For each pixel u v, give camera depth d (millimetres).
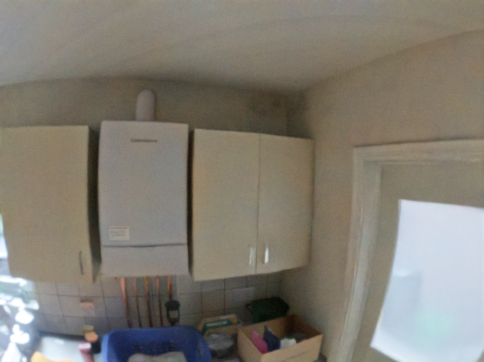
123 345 1076
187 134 1134
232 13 719
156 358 1082
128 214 1053
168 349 1259
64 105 1159
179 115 1406
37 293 1115
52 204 904
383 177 1065
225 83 1442
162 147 1095
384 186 1059
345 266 1144
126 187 1046
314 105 1380
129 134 1038
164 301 1417
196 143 1127
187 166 1145
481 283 550
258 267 1269
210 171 1156
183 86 1403
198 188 1140
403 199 963
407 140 832
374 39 771
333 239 1239
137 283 1356
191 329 1203
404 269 937
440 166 778
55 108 1139
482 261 569
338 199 1215
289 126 1630
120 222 1041
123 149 1033
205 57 1078
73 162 934
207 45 958
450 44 565
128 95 1293
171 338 1182
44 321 1121
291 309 1559
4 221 804
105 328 1280
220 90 1485
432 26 553
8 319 923
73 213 942
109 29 746
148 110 1157
